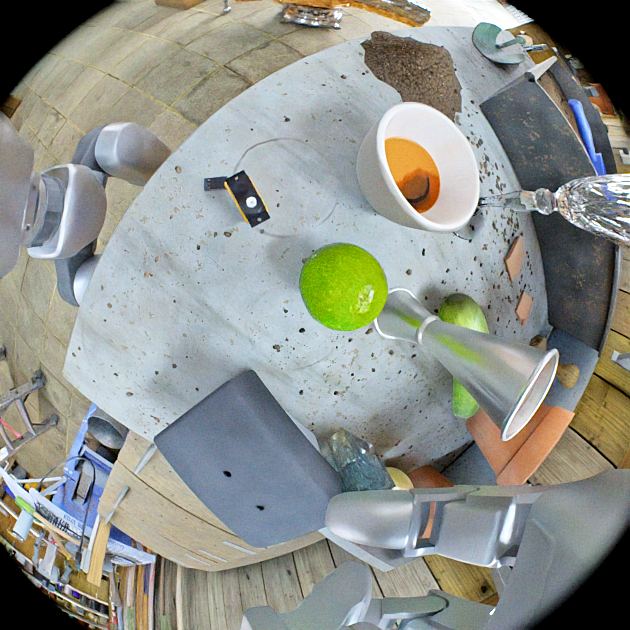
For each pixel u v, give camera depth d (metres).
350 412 0.196
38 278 0.618
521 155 0.118
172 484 0.288
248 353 0.154
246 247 0.129
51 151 0.374
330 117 0.108
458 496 0.052
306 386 0.174
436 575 0.184
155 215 0.108
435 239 0.155
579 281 0.147
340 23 0.453
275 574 0.375
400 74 0.089
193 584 0.444
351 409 0.195
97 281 0.109
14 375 0.667
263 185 0.118
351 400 0.191
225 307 0.139
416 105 0.066
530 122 0.076
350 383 0.183
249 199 0.094
